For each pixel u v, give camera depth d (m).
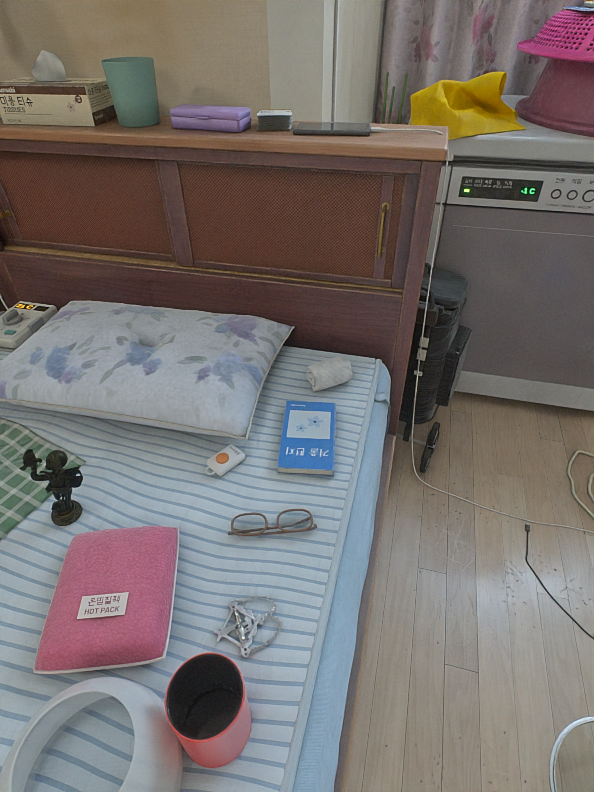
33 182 1.164
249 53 1.048
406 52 1.785
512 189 1.313
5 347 1.154
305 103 1.081
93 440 0.923
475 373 1.721
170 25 1.053
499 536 1.364
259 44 1.033
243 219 1.069
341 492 0.816
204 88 1.115
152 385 0.889
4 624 0.656
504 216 1.375
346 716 0.801
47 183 1.156
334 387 1.032
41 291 1.323
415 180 0.924
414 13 1.720
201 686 0.567
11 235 1.283
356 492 0.833
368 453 0.909
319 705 0.589
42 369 0.933
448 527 1.390
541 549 1.331
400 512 1.432
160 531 0.718
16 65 1.192
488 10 1.654
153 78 0.993
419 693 1.065
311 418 0.930
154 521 0.779
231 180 1.020
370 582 0.981
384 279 1.070
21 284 1.326
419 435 1.676
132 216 1.153
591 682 1.076
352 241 1.036
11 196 1.206
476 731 1.009
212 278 1.154
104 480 0.848
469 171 1.314
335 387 1.031
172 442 0.914
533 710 1.037
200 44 1.061
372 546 1.044
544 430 1.684
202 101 1.134
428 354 1.376
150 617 0.619
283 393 1.019
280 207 1.030
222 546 0.745
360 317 1.117
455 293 1.302
